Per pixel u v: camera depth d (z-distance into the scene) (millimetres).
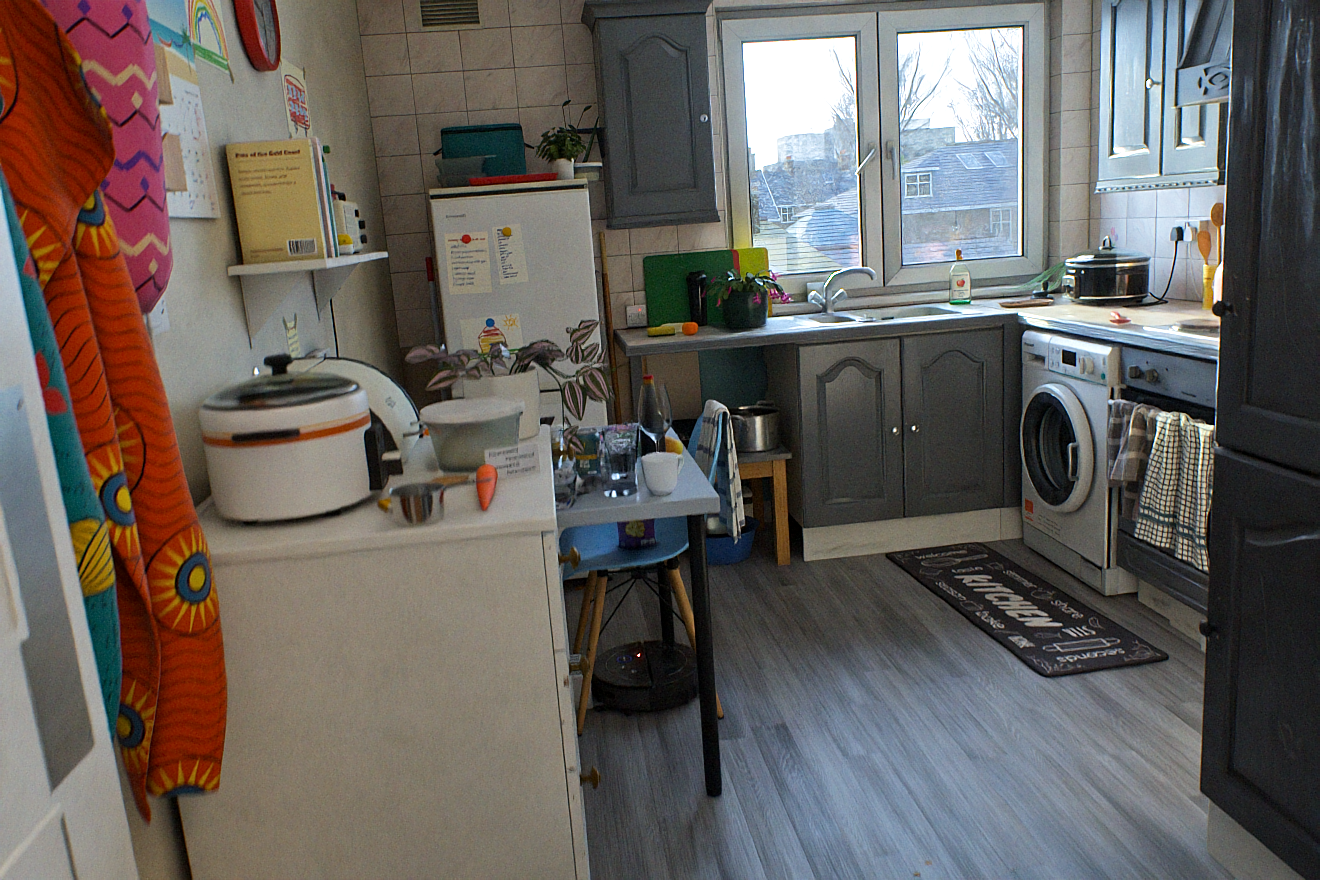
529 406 1981
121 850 961
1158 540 2957
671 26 3814
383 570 1438
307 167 2045
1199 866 2063
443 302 3614
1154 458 2943
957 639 3212
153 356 1192
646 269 4278
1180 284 3877
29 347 878
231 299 2011
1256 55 1711
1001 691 2854
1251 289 1782
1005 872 2089
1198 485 2784
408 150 4101
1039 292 4160
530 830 1544
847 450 3927
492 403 1809
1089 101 4365
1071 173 4423
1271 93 1683
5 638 798
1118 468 3077
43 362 981
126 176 1247
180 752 1221
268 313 2109
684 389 4417
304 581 1428
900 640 3236
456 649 1473
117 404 1151
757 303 4031
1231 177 1797
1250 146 1743
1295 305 1675
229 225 2044
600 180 4208
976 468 4001
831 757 2577
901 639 3243
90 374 1106
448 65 4053
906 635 3270
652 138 3888
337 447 1500
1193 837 2156
